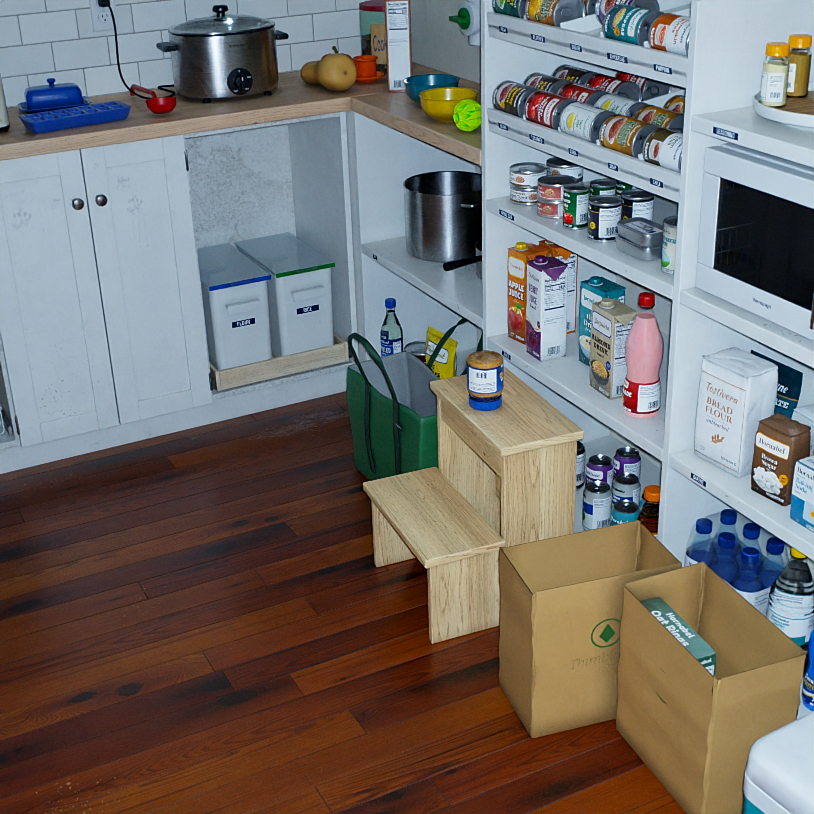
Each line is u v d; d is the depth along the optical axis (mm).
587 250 2550
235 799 2287
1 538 3143
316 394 3823
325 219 3712
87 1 3425
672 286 2327
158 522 3189
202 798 2292
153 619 2808
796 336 2094
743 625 2248
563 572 2483
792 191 2001
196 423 3671
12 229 3143
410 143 3522
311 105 3365
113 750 2417
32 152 3076
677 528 2549
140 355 3430
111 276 3300
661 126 2384
